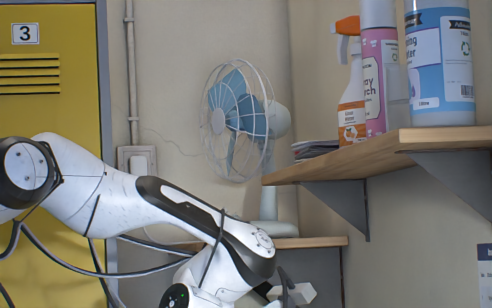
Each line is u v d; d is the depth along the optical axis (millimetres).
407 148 1724
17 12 2425
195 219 1950
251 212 2908
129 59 2870
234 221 1999
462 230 1907
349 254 2515
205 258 2009
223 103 2683
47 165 1815
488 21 1780
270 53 2947
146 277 2851
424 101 1692
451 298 1962
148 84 2888
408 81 1724
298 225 2924
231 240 1968
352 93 2092
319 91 2698
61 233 2406
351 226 2494
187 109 2900
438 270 2015
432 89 1687
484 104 1805
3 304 2375
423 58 1695
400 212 2192
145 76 2889
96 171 1922
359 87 2084
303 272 2558
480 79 1817
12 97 2410
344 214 2378
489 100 1787
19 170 1776
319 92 2698
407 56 1724
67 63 2435
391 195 2238
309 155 2222
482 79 1809
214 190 2896
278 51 2951
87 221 1925
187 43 2913
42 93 2421
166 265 2063
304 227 2869
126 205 1926
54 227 2404
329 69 2614
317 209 2749
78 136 2427
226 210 2613
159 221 1945
